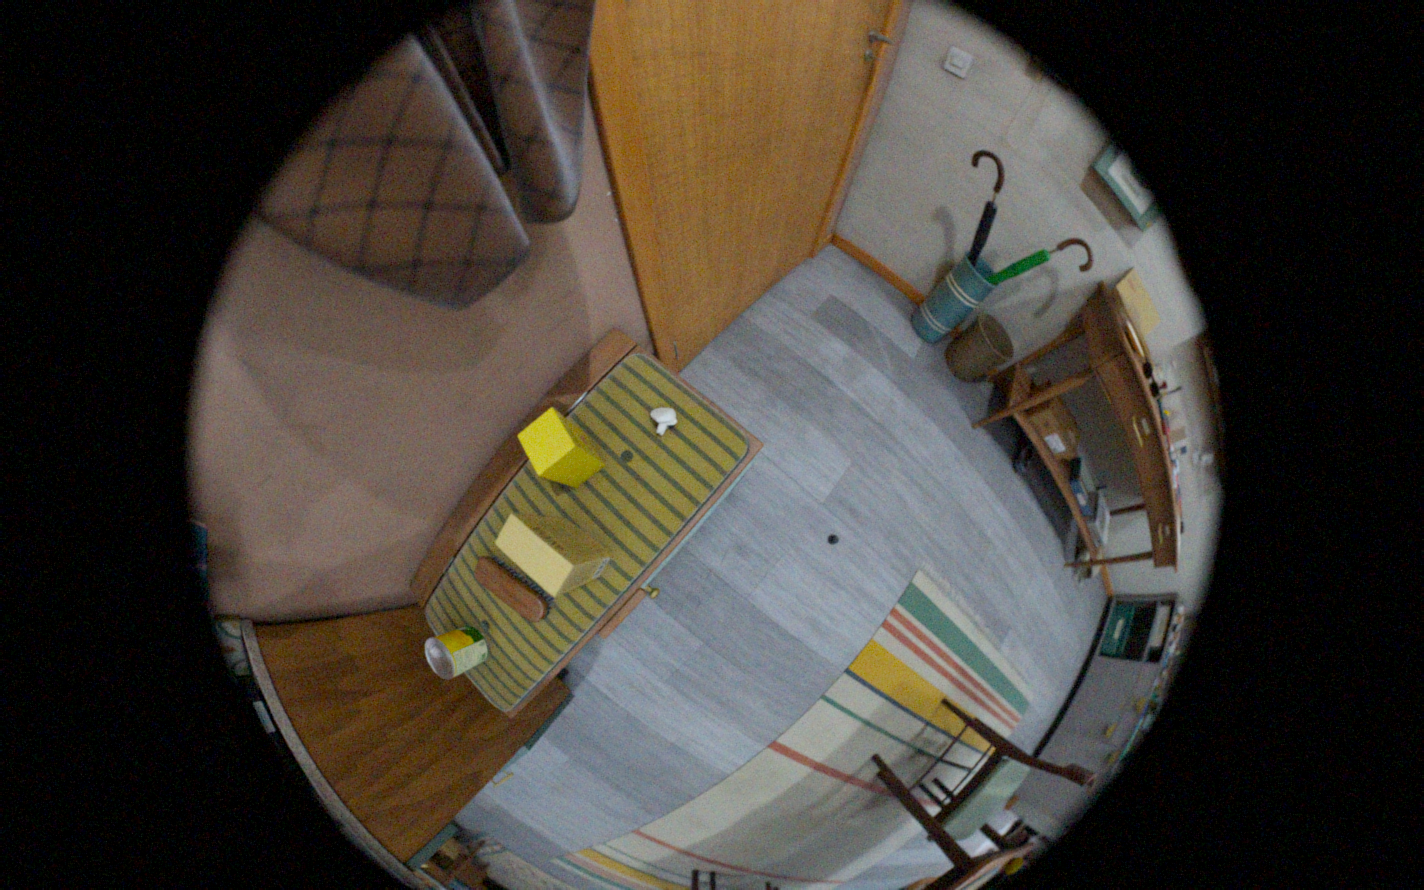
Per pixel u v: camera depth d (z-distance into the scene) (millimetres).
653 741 742
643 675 802
